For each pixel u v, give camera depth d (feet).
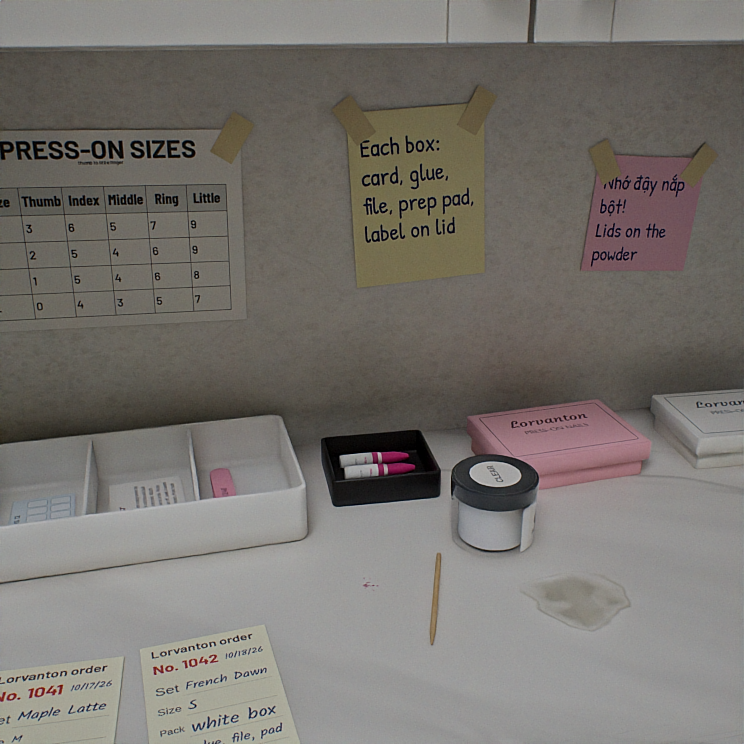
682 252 2.553
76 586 1.909
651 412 2.720
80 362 2.265
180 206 2.164
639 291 2.577
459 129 2.254
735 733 1.529
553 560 2.000
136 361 2.299
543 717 1.562
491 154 2.306
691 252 2.567
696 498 2.250
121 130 2.063
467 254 2.396
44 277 2.154
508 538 2.006
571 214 2.428
